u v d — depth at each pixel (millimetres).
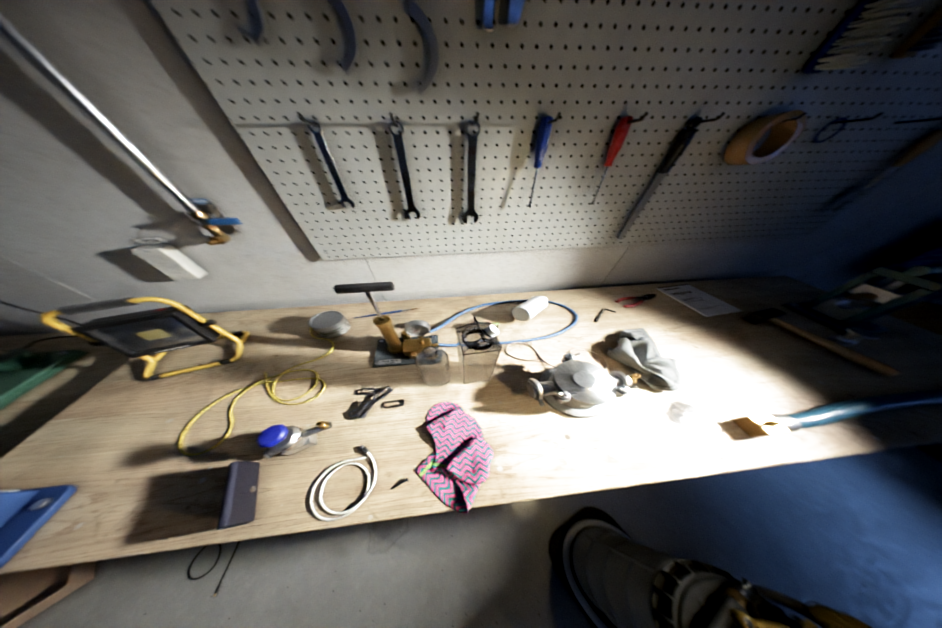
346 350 665
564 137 497
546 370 604
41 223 548
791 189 664
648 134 510
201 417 508
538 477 415
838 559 859
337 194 545
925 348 656
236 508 349
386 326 535
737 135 518
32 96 385
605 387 478
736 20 384
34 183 483
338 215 587
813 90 475
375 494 397
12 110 396
